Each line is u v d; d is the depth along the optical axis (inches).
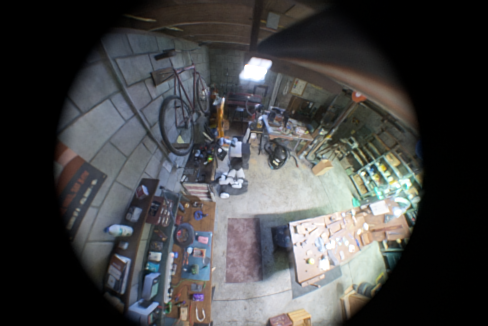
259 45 11.70
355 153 111.21
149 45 19.55
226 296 42.56
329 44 2.39
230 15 17.23
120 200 18.99
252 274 52.22
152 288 16.74
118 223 17.26
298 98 126.23
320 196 93.06
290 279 49.82
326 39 2.35
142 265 21.04
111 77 12.68
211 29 29.79
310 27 2.67
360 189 96.08
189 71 52.90
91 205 11.29
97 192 12.88
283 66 13.80
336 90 15.60
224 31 30.99
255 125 98.26
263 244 65.07
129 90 18.75
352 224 44.50
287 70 14.28
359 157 105.03
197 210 49.67
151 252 24.39
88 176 11.11
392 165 57.15
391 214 29.07
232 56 87.40
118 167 18.90
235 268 54.01
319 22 2.13
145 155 29.25
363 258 51.60
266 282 49.16
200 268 33.89
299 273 31.54
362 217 46.52
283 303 39.97
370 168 86.14
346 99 113.58
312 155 132.22
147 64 21.91
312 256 35.78
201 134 96.85
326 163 105.07
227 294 43.40
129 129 21.59
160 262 24.12
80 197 9.15
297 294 42.95
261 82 112.51
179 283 28.44
